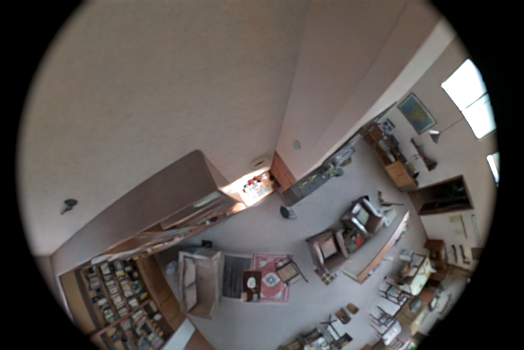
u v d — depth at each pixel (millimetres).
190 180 952
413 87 1907
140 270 2035
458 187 2270
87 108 293
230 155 1472
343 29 366
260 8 361
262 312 2331
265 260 2884
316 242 2516
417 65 303
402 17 141
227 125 1016
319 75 679
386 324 1241
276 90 937
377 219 2484
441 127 1588
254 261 2877
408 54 215
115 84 325
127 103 427
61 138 252
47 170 238
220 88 688
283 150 1830
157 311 1650
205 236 3096
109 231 764
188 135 867
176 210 859
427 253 2227
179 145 894
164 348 934
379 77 379
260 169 2606
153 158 828
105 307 764
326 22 402
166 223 1222
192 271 2263
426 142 2174
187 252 2338
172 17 260
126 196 894
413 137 2548
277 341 1907
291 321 2182
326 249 2491
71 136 294
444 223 1859
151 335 1029
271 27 469
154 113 571
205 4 271
